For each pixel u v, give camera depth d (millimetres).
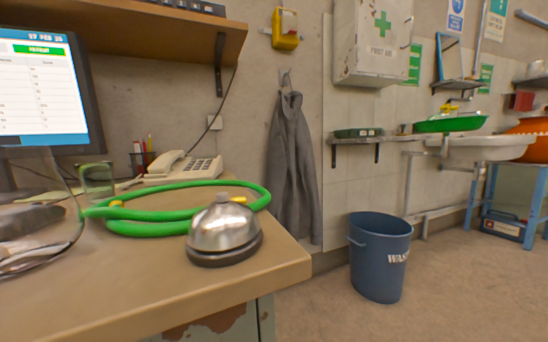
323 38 902
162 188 440
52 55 428
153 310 124
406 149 1248
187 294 132
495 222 1446
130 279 150
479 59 1403
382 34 844
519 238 1338
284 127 851
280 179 812
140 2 434
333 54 928
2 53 404
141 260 175
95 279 152
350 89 1006
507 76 1590
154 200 373
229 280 144
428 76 1221
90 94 466
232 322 182
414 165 1304
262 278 152
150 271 159
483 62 1428
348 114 1026
